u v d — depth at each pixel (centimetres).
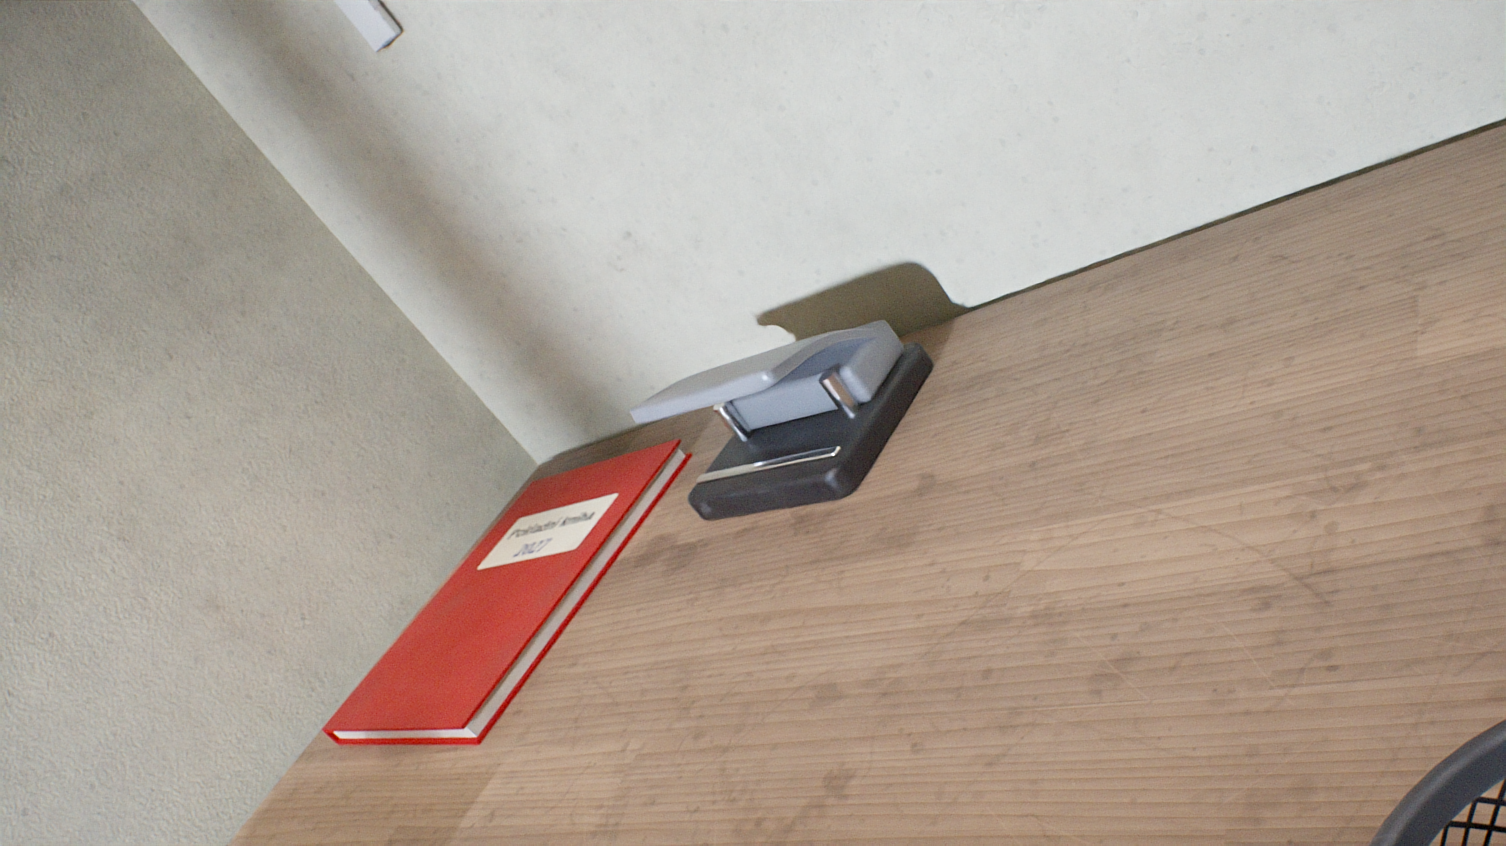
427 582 80.5
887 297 64.5
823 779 38.2
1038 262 58.9
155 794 64.7
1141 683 33.0
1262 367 41.5
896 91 56.0
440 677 61.5
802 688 43.0
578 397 82.2
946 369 57.2
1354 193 46.9
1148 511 39.0
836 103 57.8
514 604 63.4
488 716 56.5
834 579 47.8
